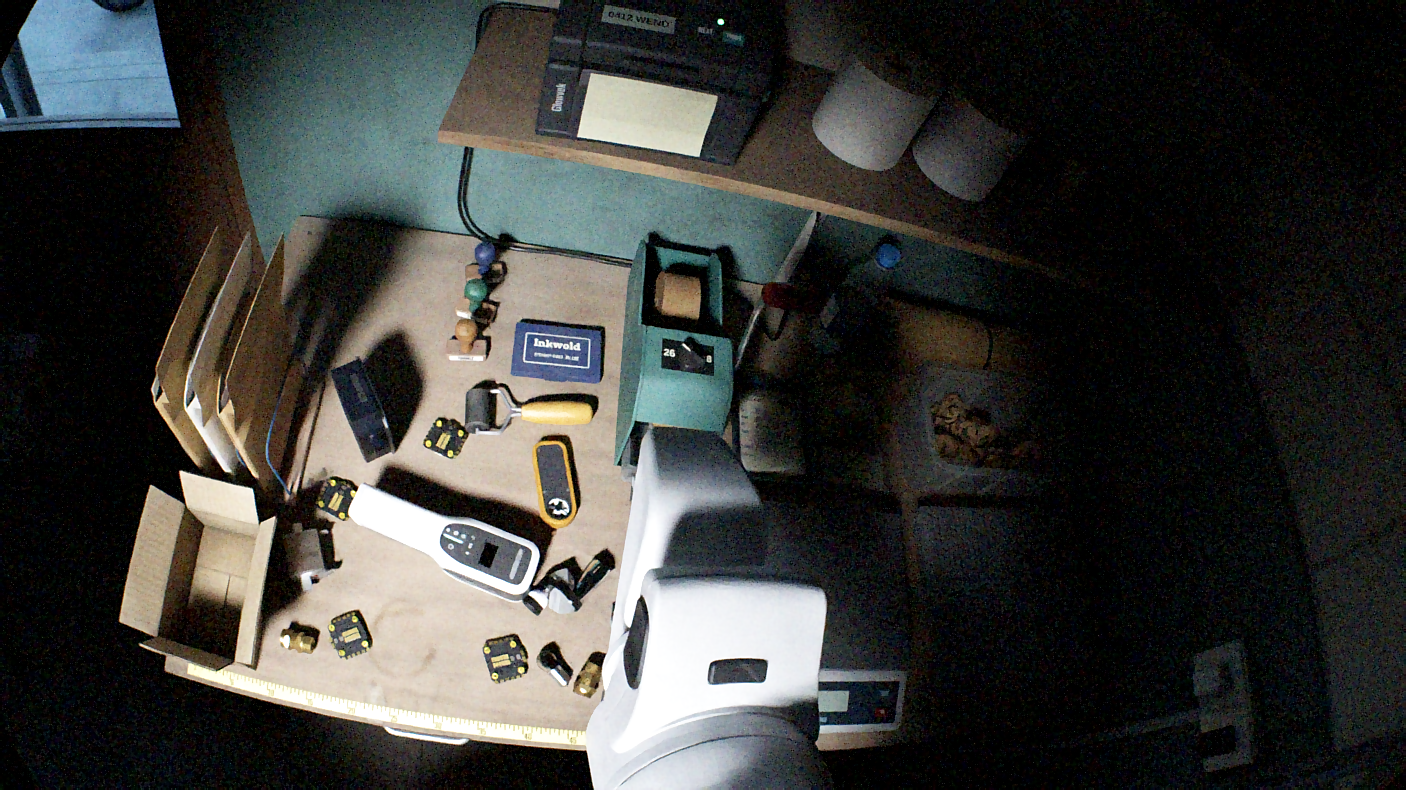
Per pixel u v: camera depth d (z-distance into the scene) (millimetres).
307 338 816
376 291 883
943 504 986
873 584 831
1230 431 784
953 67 736
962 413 1008
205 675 573
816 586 238
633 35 487
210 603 613
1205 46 420
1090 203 706
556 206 945
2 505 1063
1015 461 994
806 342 1059
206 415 529
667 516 266
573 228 986
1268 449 711
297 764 1138
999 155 637
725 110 540
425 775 1232
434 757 1260
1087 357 1110
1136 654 877
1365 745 428
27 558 1047
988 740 1167
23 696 879
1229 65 430
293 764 1135
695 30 500
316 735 1189
